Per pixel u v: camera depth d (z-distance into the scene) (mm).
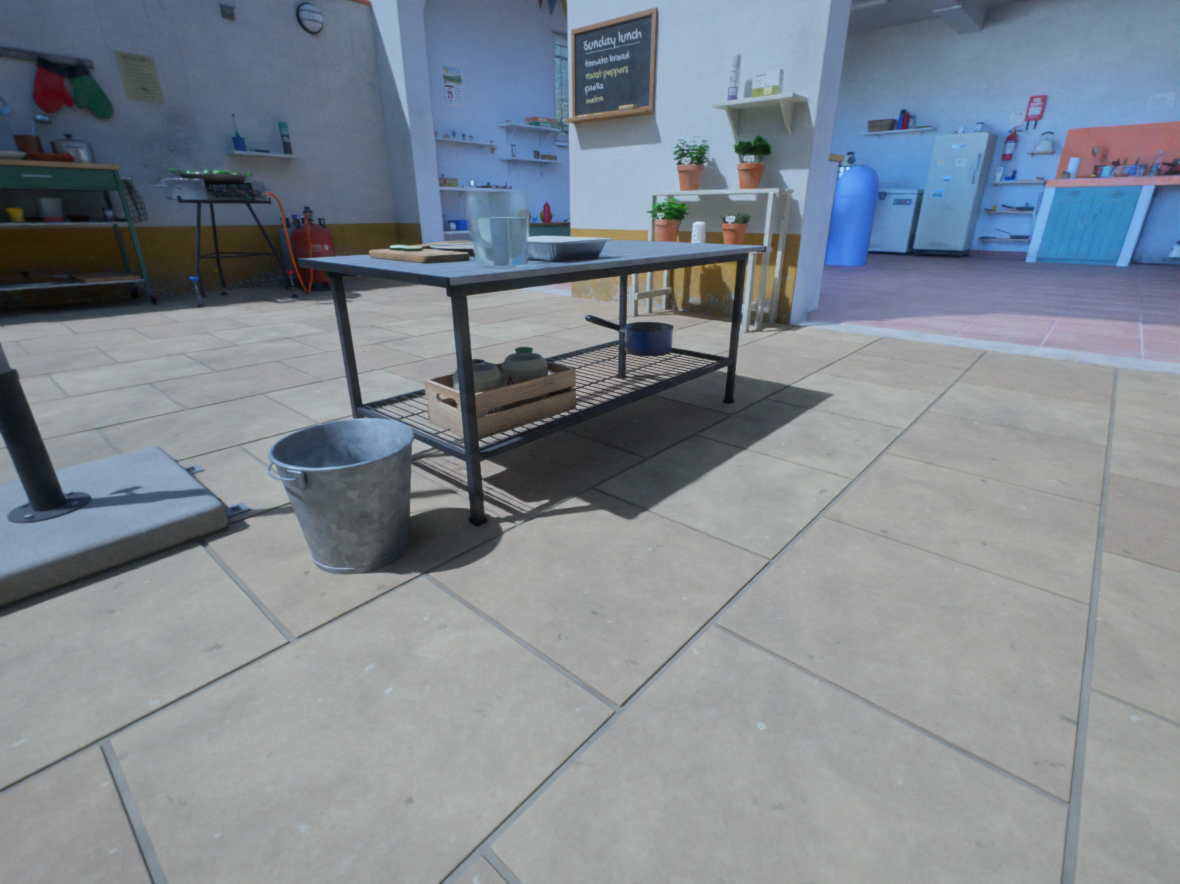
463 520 1185
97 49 3692
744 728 711
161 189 4101
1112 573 1017
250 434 1637
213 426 1696
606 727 717
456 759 671
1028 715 731
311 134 4738
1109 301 4012
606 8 3407
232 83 4259
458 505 1245
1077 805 626
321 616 906
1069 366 2357
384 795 630
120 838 588
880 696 758
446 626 885
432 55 5340
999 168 7400
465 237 6087
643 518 1193
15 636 864
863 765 665
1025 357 2500
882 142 8325
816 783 644
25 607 927
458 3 5406
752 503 1256
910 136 8083
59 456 1489
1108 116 6761
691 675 792
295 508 969
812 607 927
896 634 869
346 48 4779
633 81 3411
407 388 2059
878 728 712
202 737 700
